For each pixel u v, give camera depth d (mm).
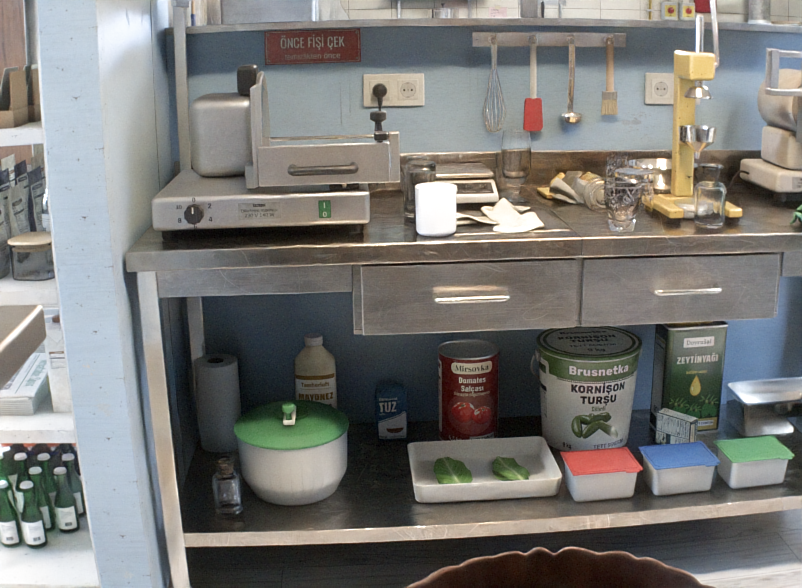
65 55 1666
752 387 2588
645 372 2689
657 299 1960
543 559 228
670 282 1952
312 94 2434
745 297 1973
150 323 1915
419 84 2435
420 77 2431
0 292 1860
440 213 1912
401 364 2634
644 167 2303
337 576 2320
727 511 2129
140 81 2068
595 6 6805
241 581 2295
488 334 2628
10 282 1928
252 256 1874
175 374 2409
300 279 1917
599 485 2167
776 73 2097
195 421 2638
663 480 2171
